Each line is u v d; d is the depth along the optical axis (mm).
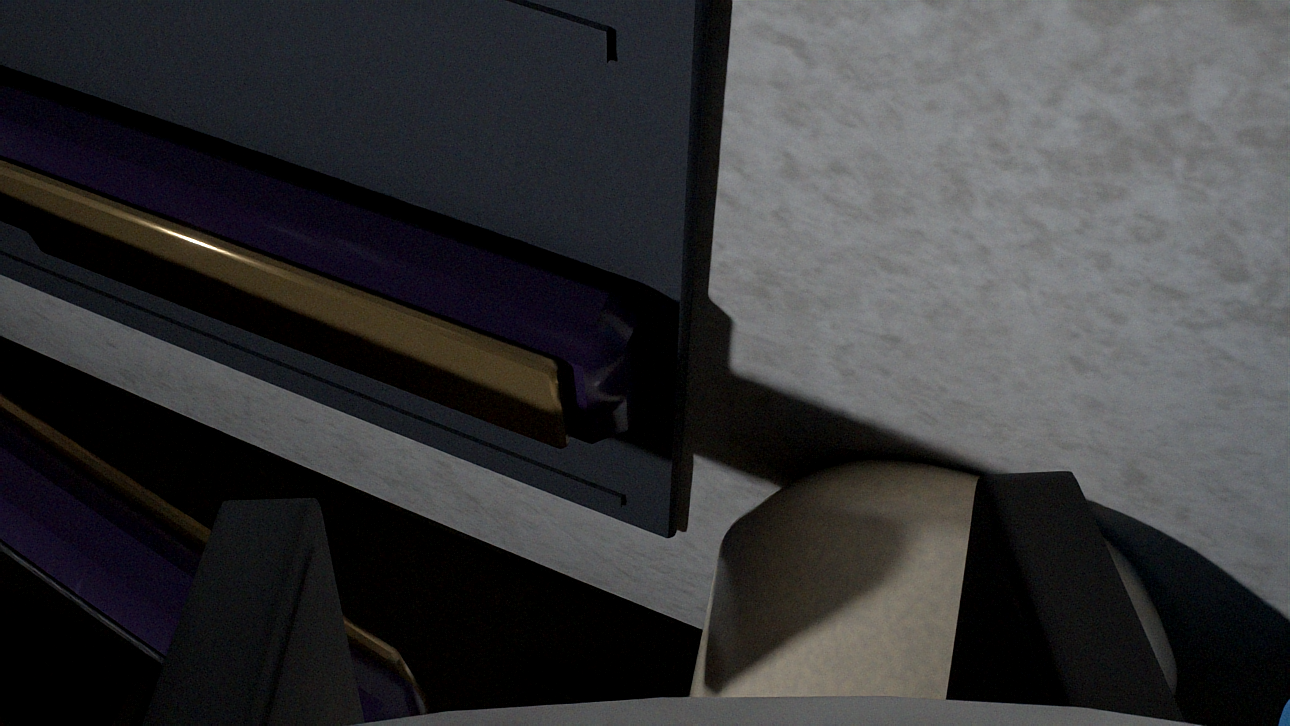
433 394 200
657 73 142
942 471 196
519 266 181
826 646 184
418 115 167
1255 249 133
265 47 167
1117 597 54
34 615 1385
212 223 187
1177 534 189
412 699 158
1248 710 233
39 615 1363
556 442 197
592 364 179
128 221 189
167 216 189
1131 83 122
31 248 263
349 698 66
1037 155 135
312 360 253
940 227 151
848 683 180
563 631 1337
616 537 281
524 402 189
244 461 1399
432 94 162
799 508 197
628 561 291
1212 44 114
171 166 188
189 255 191
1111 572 55
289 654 55
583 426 195
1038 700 53
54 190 191
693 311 189
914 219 152
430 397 201
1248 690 226
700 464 232
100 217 192
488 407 196
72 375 1441
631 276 181
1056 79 125
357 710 68
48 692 1533
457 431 255
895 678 178
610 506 258
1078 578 55
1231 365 151
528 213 177
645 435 223
